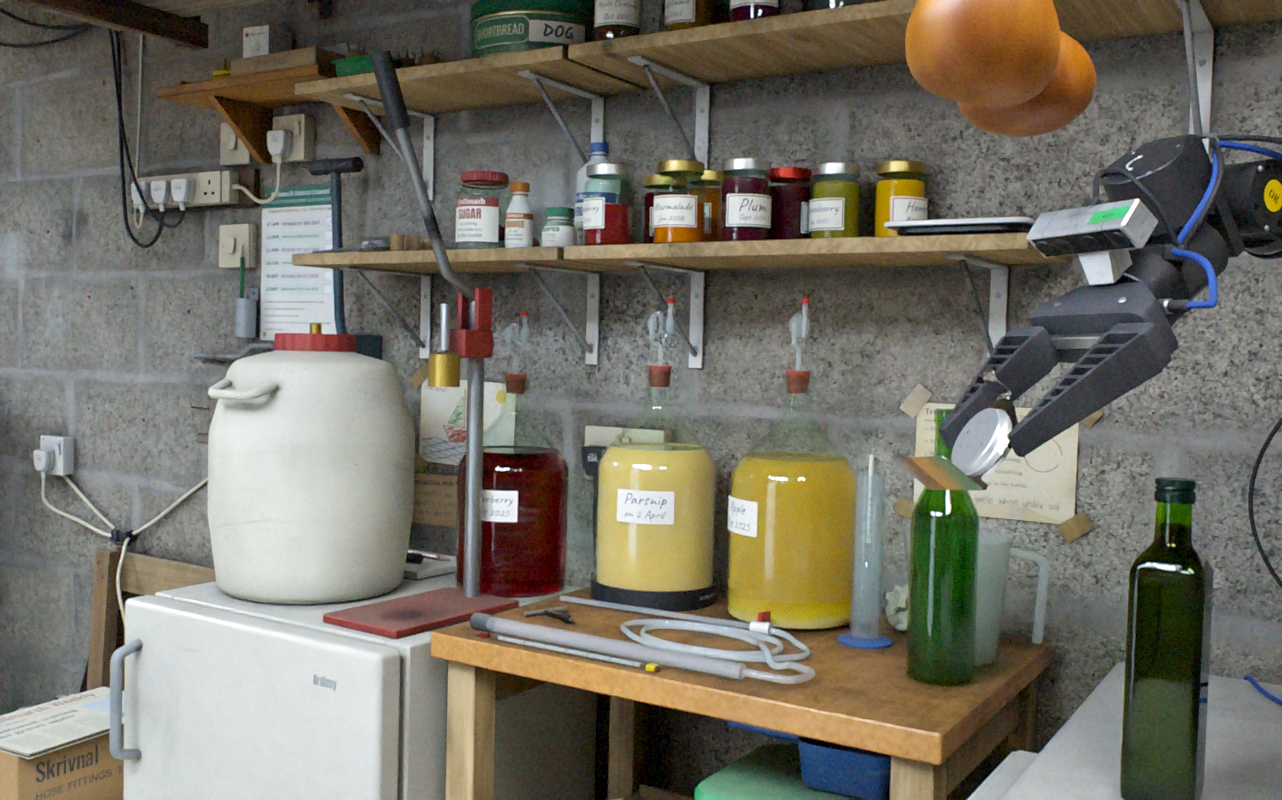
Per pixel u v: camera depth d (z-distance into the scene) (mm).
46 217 2703
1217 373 1418
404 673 1469
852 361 1665
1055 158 1514
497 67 1704
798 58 1605
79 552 2655
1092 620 1499
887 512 1642
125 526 2564
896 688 1263
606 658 1336
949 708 1197
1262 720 1215
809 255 1467
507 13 1698
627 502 1607
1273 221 875
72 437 2661
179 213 2446
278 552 1644
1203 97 1414
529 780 1690
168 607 1642
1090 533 1500
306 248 2243
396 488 1726
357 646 1456
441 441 2073
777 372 1727
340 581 1671
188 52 2423
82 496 2623
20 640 2787
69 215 2656
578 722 1790
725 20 1765
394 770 1452
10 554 2803
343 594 1677
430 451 2086
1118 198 846
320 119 2223
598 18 1627
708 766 1800
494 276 2006
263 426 1641
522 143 1970
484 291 1673
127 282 2545
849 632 1510
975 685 1282
